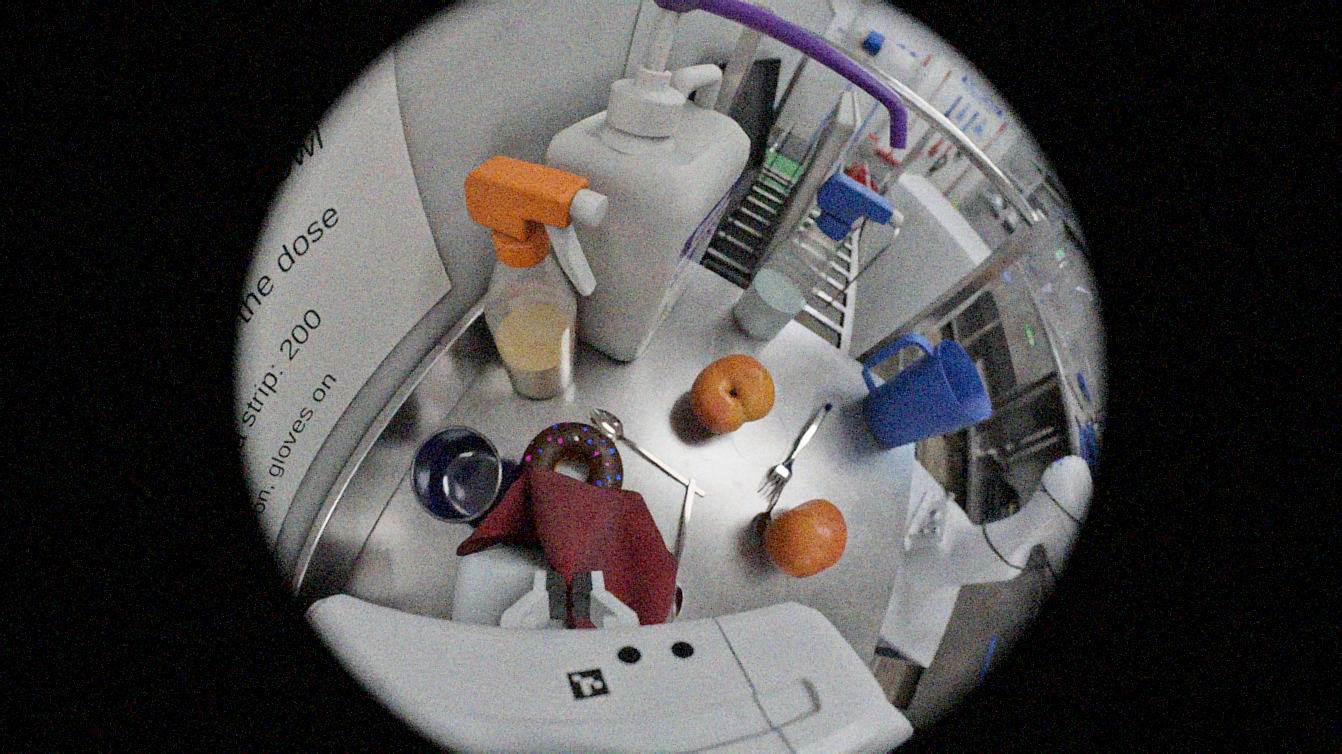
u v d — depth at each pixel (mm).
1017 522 319
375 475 216
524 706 58
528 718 54
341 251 120
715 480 351
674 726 61
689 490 334
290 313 101
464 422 305
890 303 1400
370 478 210
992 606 802
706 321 443
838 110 437
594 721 59
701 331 433
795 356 460
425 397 252
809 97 2571
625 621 109
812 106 2638
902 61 1767
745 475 362
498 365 341
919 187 1172
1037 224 233
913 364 379
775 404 414
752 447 380
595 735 55
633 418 357
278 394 107
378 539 229
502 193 147
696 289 464
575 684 70
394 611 74
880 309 1459
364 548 219
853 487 392
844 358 489
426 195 163
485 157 189
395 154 119
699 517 329
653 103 155
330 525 167
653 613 248
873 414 430
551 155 193
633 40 222
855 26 1702
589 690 69
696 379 339
